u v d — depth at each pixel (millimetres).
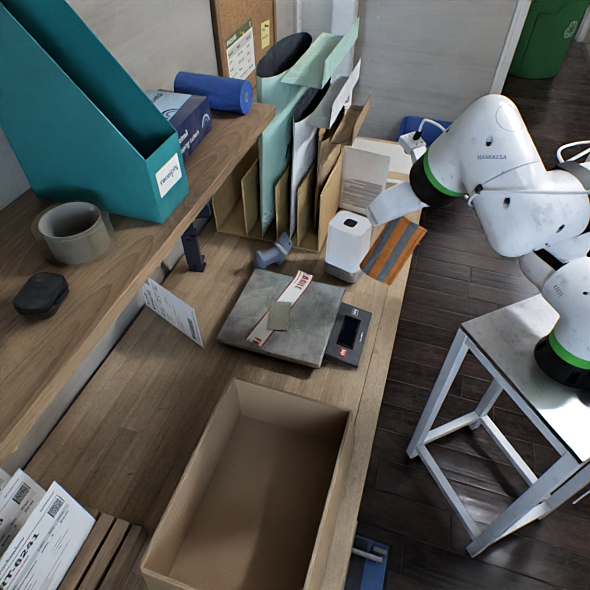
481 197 632
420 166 744
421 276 2510
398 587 1485
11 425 449
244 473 848
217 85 895
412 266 2567
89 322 542
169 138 642
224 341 1026
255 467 856
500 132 608
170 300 1015
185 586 608
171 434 906
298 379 997
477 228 2813
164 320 1113
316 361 983
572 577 1508
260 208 1268
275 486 832
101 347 1032
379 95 3146
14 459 848
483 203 632
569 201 596
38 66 544
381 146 1711
